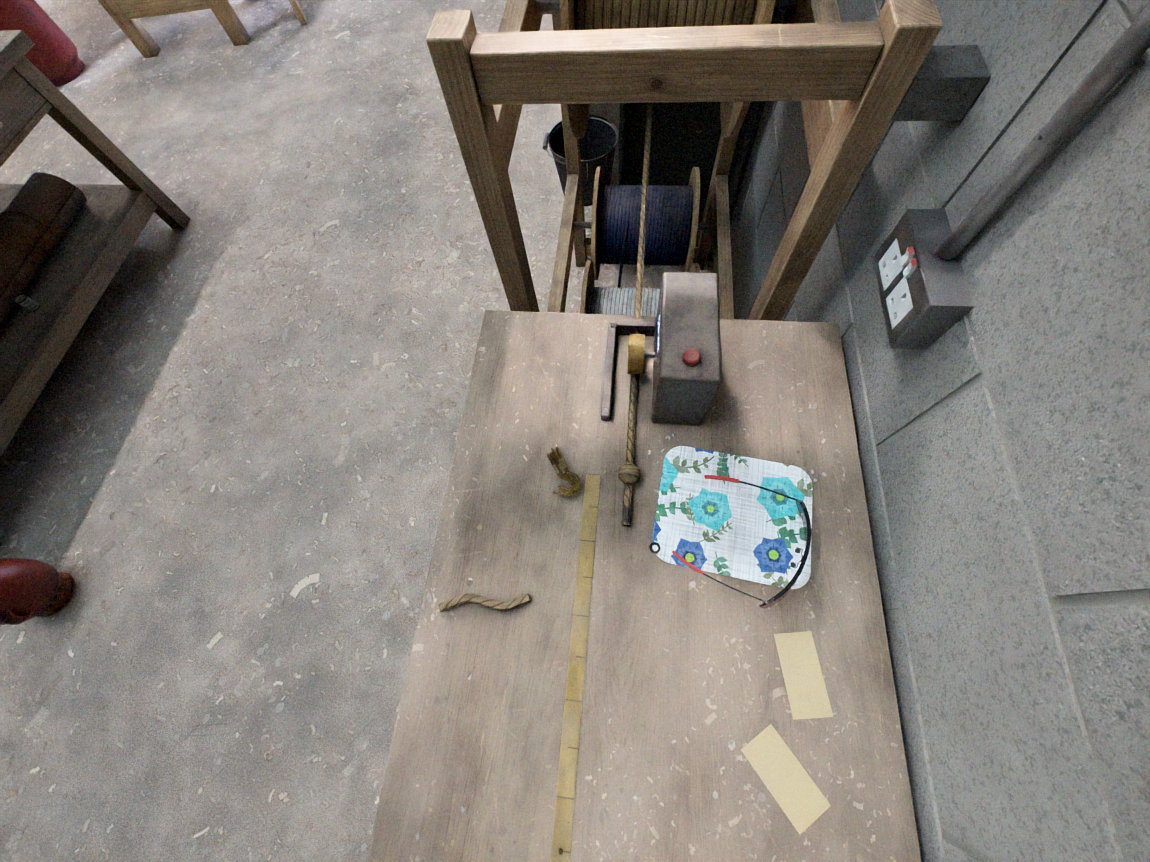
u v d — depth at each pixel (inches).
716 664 23.82
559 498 27.98
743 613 24.69
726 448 28.48
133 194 83.78
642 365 28.62
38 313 73.59
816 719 22.56
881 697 22.73
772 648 23.93
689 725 22.85
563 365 31.75
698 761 22.23
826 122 25.66
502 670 24.45
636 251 59.19
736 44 20.35
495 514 27.88
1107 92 14.76
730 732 22.61
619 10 30.05
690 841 21.06
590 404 30.39
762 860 20.61
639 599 25.36
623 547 26.54
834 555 25.52
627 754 22.56
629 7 29.81
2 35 64.91
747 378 30.30
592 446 29.19
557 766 22.57
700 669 23.79
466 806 22.20
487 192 28.15
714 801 21.58
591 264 53.69
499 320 33.69
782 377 30.14
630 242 58.39
